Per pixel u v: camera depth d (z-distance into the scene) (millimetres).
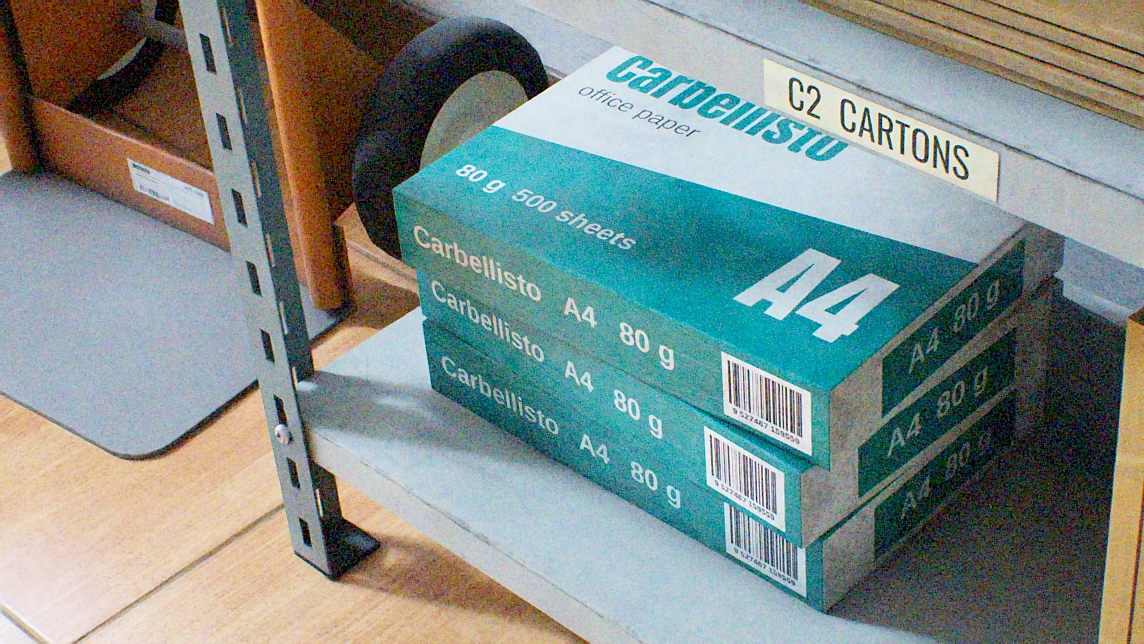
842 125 830
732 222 1152
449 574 1367
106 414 1514
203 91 1178
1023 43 784
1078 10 767
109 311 1611
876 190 1165
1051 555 1156
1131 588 955
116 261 1662
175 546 1407
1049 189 770
